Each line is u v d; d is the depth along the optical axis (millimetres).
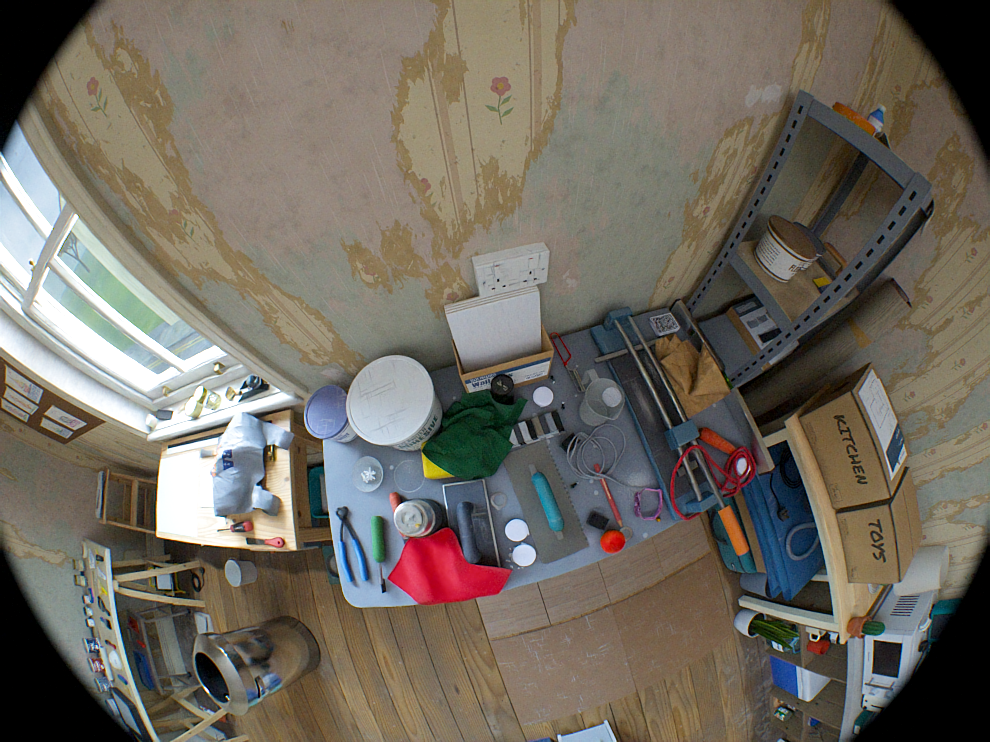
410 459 667
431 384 596
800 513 619
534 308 613
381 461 666
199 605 769
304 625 888
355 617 955
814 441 548
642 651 773
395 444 570
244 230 317
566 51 234
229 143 206
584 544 533
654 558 1033
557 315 776
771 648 526
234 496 541
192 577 902
